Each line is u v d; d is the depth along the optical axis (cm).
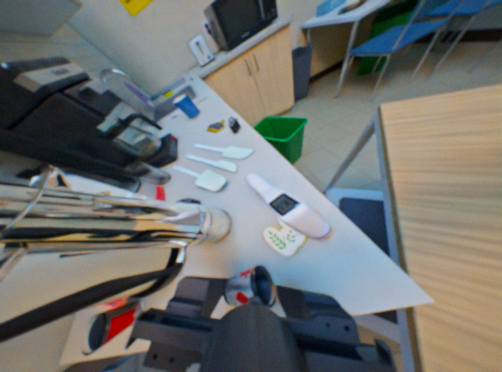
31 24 57.0
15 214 6.5
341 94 151.9
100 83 29.8
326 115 143.8
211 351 6.0
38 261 12.2
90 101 27.4
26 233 6.7
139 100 116.4
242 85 125.3
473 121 21.5
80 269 13.9
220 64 105.2
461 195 17.7
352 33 102.3
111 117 72.5
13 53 49.2
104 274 15.3
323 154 120.0
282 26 95.8
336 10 111.5
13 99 21.9
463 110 22.9
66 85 25.3
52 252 7.9
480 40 117.3
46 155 31.9
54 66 25.1
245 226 22.9
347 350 8.0
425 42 142.6
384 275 14.0
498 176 17.3
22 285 11.1
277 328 7.0
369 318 55.3
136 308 21.2
